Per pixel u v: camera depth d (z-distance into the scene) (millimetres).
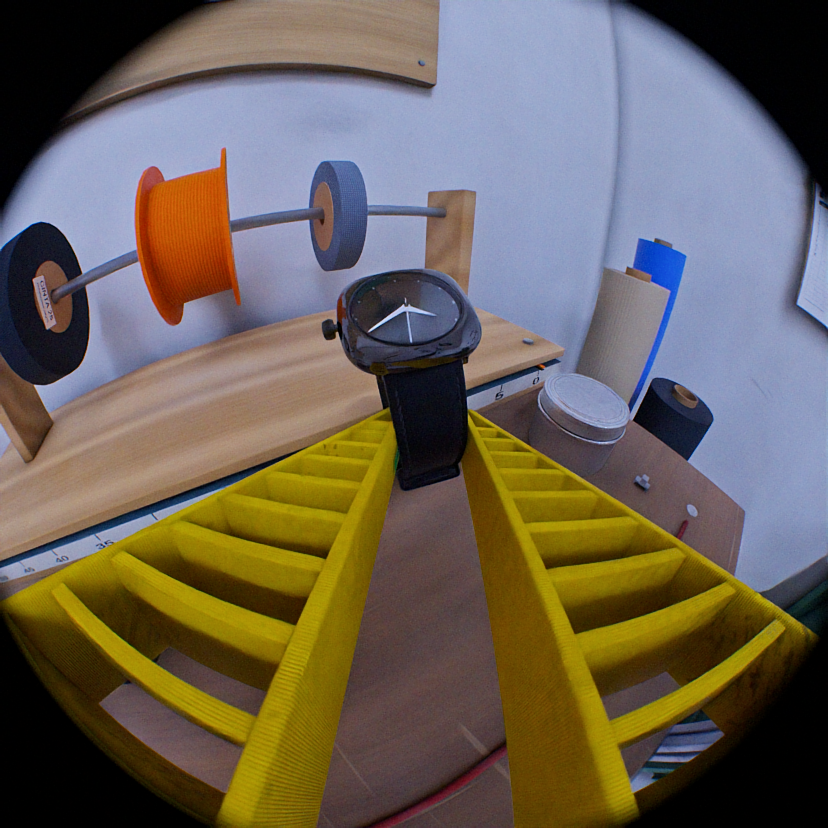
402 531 142
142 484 105
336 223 172
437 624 104
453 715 70
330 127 207
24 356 59
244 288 269
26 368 64
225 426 147
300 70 141
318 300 329
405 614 107
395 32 131
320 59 132
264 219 165
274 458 140
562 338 703
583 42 184
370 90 192
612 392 171
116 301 180
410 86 205
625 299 307
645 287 280
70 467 100
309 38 106
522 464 60
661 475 169
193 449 130
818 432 200
